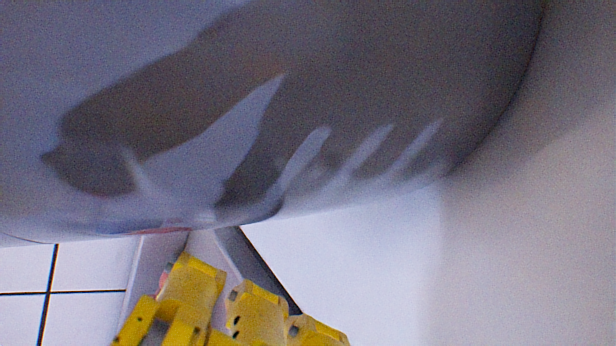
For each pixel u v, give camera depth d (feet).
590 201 0.640
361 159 0.589
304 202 0.639
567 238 0.660
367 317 0.990
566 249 0.660
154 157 0.424
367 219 1.024
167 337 0.260
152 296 1.712
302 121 0.479
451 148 0.704
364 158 0.591
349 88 0.483
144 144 0.407
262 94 0.429
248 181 0.520
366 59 0.474
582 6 0.680
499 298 0.738
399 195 0.829
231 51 0.386
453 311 0.808
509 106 0.760
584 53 0.669
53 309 1.897
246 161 0.486
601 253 0.622
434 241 0.860
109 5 0.318
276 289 1.534
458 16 0.533
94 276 1.923
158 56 0.356
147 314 0.260
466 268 0.795
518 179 0.733
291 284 1.257
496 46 0.612
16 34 0.301
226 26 0.371
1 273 1.741
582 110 0.663
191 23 0.355
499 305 0.737
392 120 0.559
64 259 1.834
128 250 1.949
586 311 0.629
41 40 0.310
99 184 0.426
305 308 1.188
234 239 1.784
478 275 0.774
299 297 1.217
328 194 0.642
